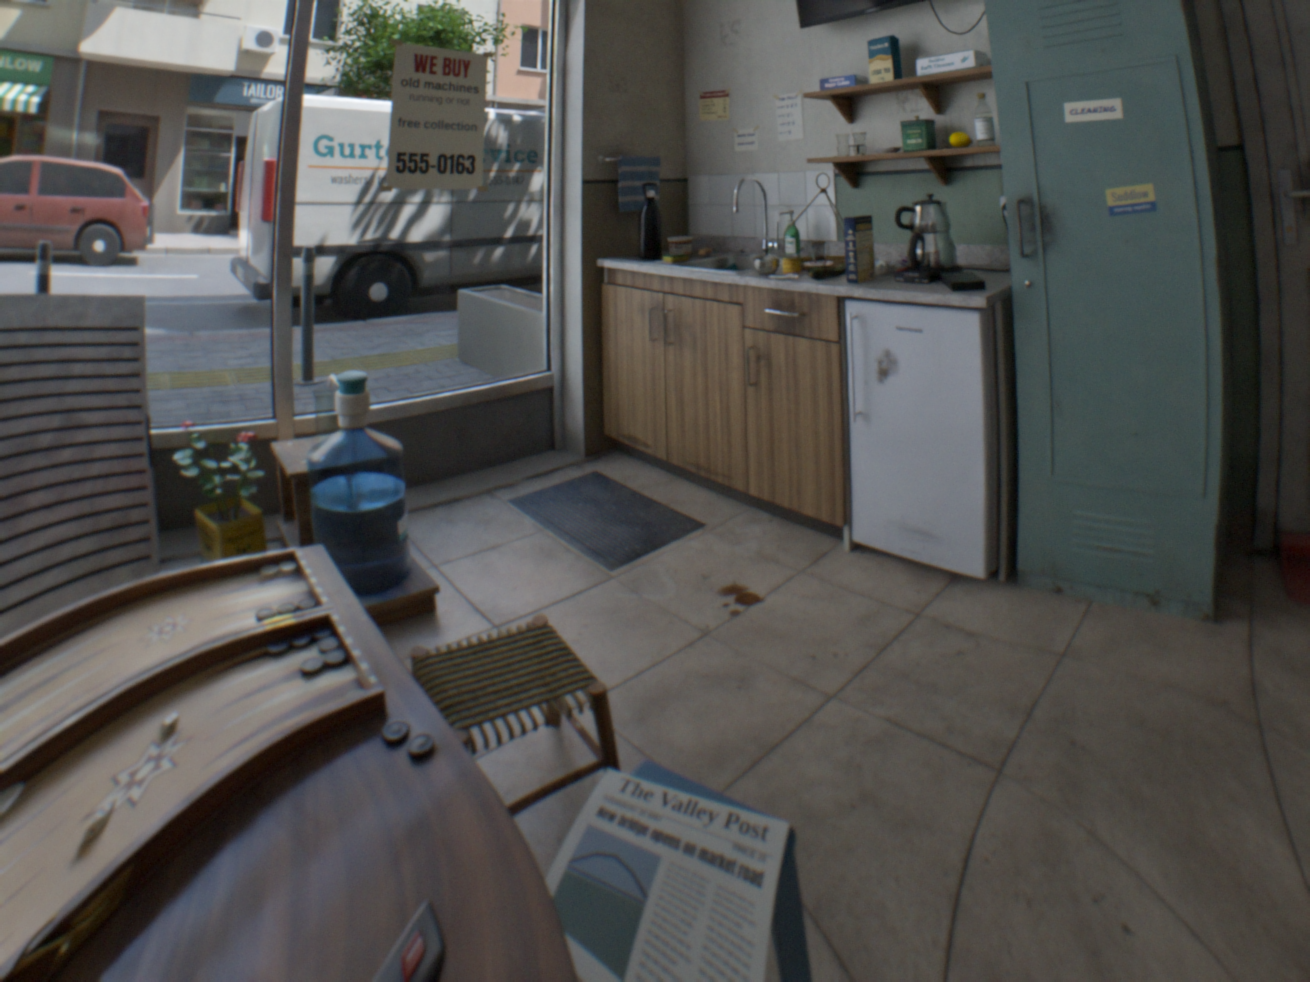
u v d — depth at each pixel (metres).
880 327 1.845
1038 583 1.430
